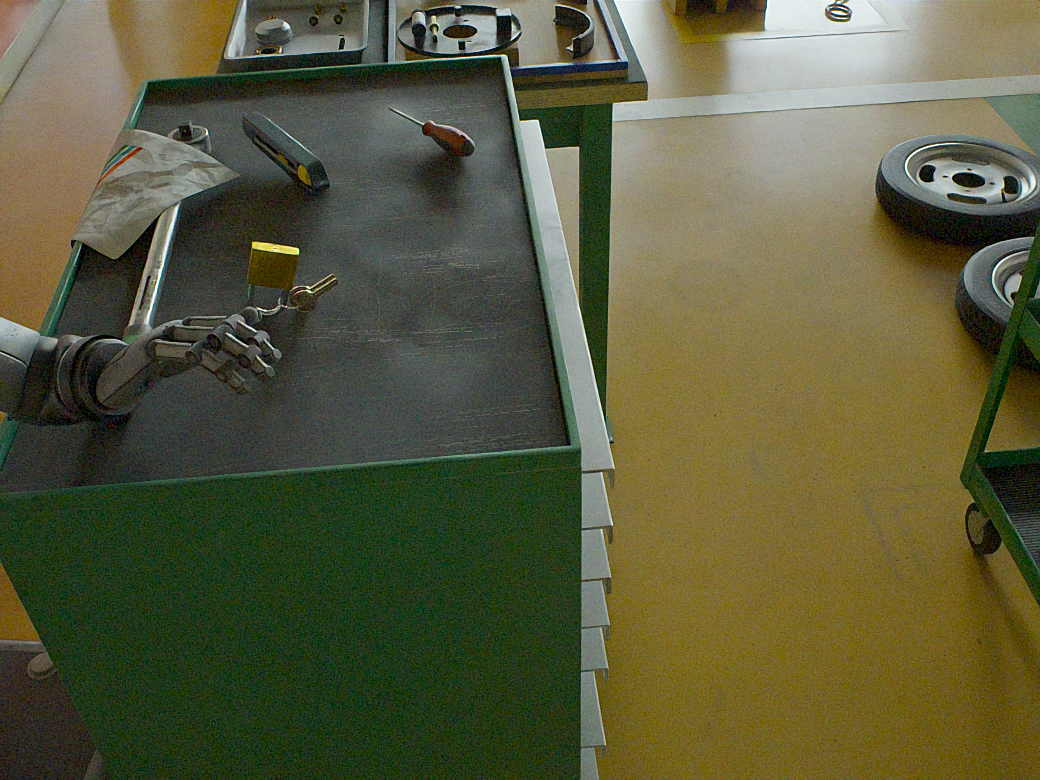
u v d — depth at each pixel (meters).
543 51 1.811
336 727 1.041
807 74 3.589
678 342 2.528
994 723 1.750
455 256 1.064
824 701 1.793
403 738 1.063
